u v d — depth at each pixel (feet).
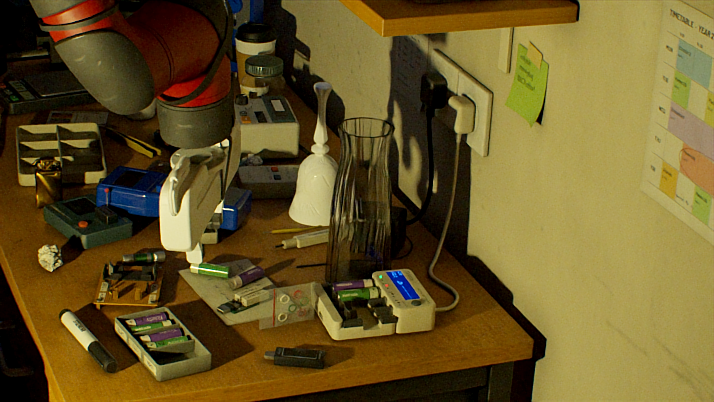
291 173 7.386
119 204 6.915
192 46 5.521
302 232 7.011
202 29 5.565
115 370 5.846
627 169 5.571
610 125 5.647
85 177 7.338
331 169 7.040
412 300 6.240
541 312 6.305
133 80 5.310
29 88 8.257
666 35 5.238
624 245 5.647
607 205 5.729
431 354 6.098
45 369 5.962
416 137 7.279
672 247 5.350
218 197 6.083
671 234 5.347
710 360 5.202
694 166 5.163
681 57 5.170
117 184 6.924
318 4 8.287
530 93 6.171
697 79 5.095
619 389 5.787
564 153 5.988
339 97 8.146
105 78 5.292
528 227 6.332
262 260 6.747
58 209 6.931
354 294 6.293
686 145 5.196
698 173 5.145
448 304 6.471
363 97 7.836
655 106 5.352
